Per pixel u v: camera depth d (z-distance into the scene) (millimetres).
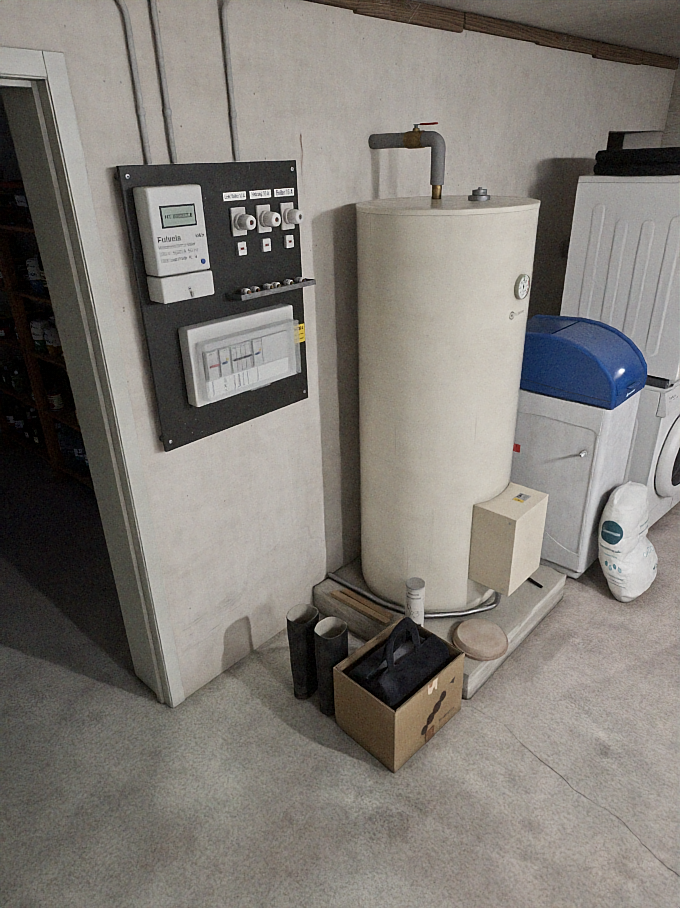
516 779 2040
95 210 1625
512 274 2034
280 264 2067
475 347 2083
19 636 2712
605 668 2460
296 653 2254
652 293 2792
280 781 2053
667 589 2887
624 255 2828
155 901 1740
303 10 1920
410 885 1758
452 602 2542
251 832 1904
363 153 2269
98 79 1546
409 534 2426
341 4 1986
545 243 3485
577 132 3396
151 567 2073
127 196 1629
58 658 2586
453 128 2608
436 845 1855
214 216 1834
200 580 2262
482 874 1780
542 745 2152
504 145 2919
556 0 2297
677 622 2688
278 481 2420
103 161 1606
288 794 2011
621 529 2690
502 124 2860
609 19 2689
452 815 1935
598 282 2950
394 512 2420
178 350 1870
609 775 2047
